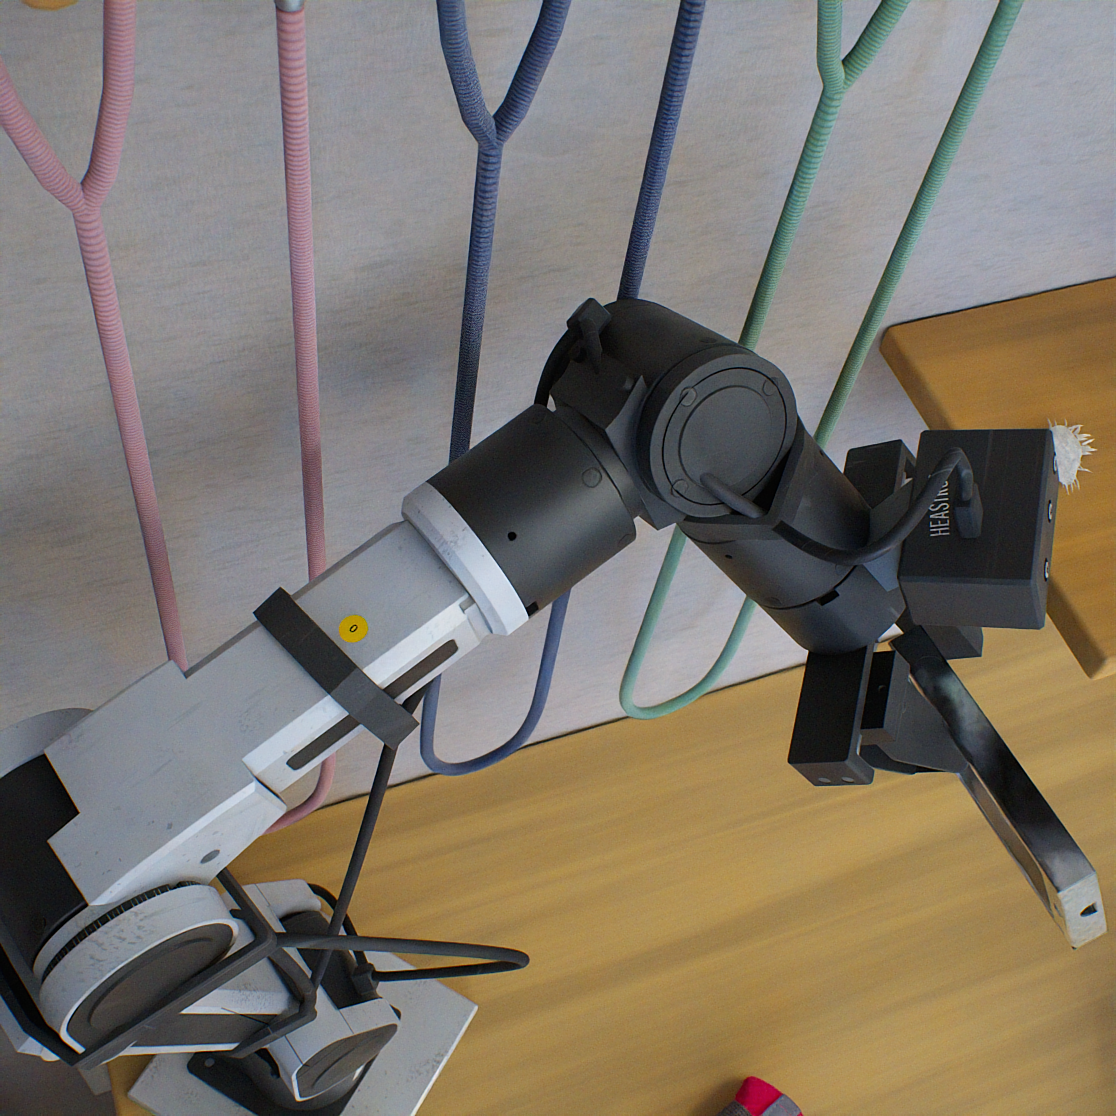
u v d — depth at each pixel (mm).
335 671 447
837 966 905
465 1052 849
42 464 558
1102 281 733
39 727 467
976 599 486
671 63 434
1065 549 632
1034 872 612
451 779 946
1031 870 613
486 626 475
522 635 832
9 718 703
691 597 873
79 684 700
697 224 583
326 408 594
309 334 472
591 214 555
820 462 507
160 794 439
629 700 824
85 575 628
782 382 468
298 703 447
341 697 447
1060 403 681
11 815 452
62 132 437
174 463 587
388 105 474
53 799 454
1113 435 674
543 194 536
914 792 981
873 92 556
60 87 424
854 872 942
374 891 897
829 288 655
